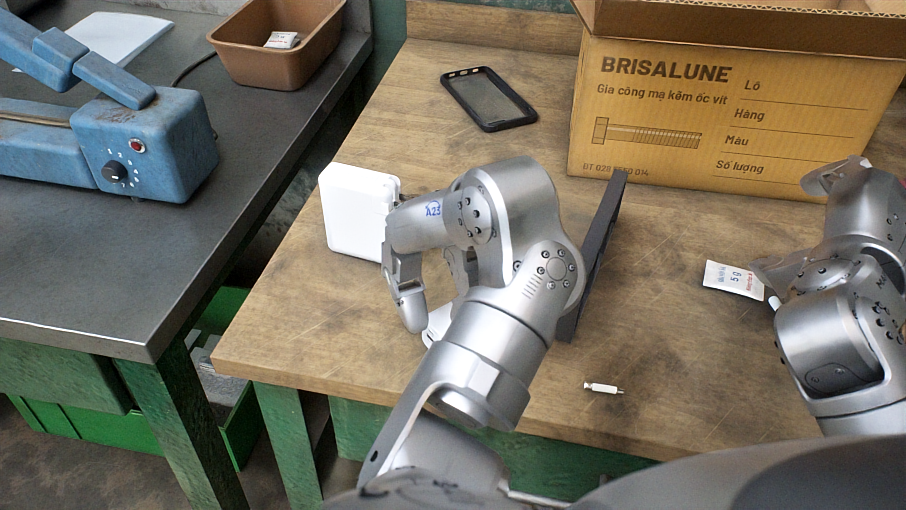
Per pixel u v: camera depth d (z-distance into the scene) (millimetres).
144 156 671
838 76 648
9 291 626
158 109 674
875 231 441
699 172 745
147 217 710
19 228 692
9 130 716
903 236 451
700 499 163
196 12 1107
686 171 747
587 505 181
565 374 564
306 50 893
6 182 750
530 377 372
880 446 169
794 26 571
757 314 620
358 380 555
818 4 809
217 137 812
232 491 860
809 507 152
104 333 589
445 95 919
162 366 649
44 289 628
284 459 712
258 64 885
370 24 1053
